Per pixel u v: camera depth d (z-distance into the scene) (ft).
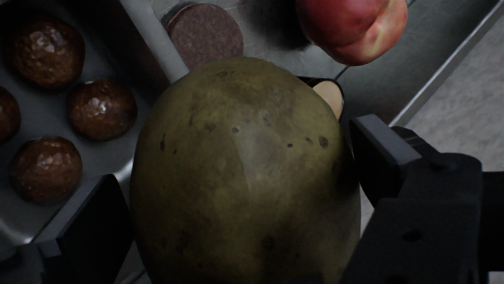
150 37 0.758
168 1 0.984
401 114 1.176
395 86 1.261
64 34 0.771
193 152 0.322
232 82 0.333
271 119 0.325
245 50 1.156
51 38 0.754
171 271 0.351
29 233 0.934
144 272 1.148
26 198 0.827
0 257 0.268
